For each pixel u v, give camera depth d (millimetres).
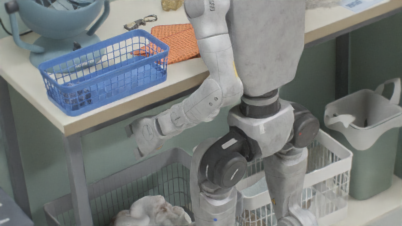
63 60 2313
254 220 3029
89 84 2217
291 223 2646
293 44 2306
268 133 2379
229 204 2468
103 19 2482
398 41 3109
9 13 2328
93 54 2352
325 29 2538
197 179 2430
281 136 2411
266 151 2406
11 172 2718
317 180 2916
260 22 2203
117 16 2639
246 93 2313
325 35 2547
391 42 3139
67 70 2396
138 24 2578
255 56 2241
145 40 2396
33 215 2877
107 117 2270
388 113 3097
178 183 3035
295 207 2671
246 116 2384
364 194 3114
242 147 2395
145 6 2678
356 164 3053
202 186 2451
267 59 2269
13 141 2669
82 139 2863
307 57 3227
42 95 2326
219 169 2360
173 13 2636
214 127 3127
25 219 2374
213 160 2369
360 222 3043
